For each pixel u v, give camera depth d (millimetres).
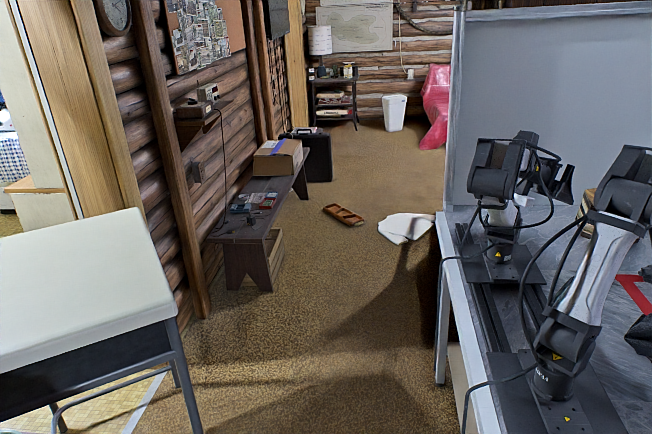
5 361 1040
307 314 2555
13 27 1598
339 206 3747
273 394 2055
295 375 2150
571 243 800
